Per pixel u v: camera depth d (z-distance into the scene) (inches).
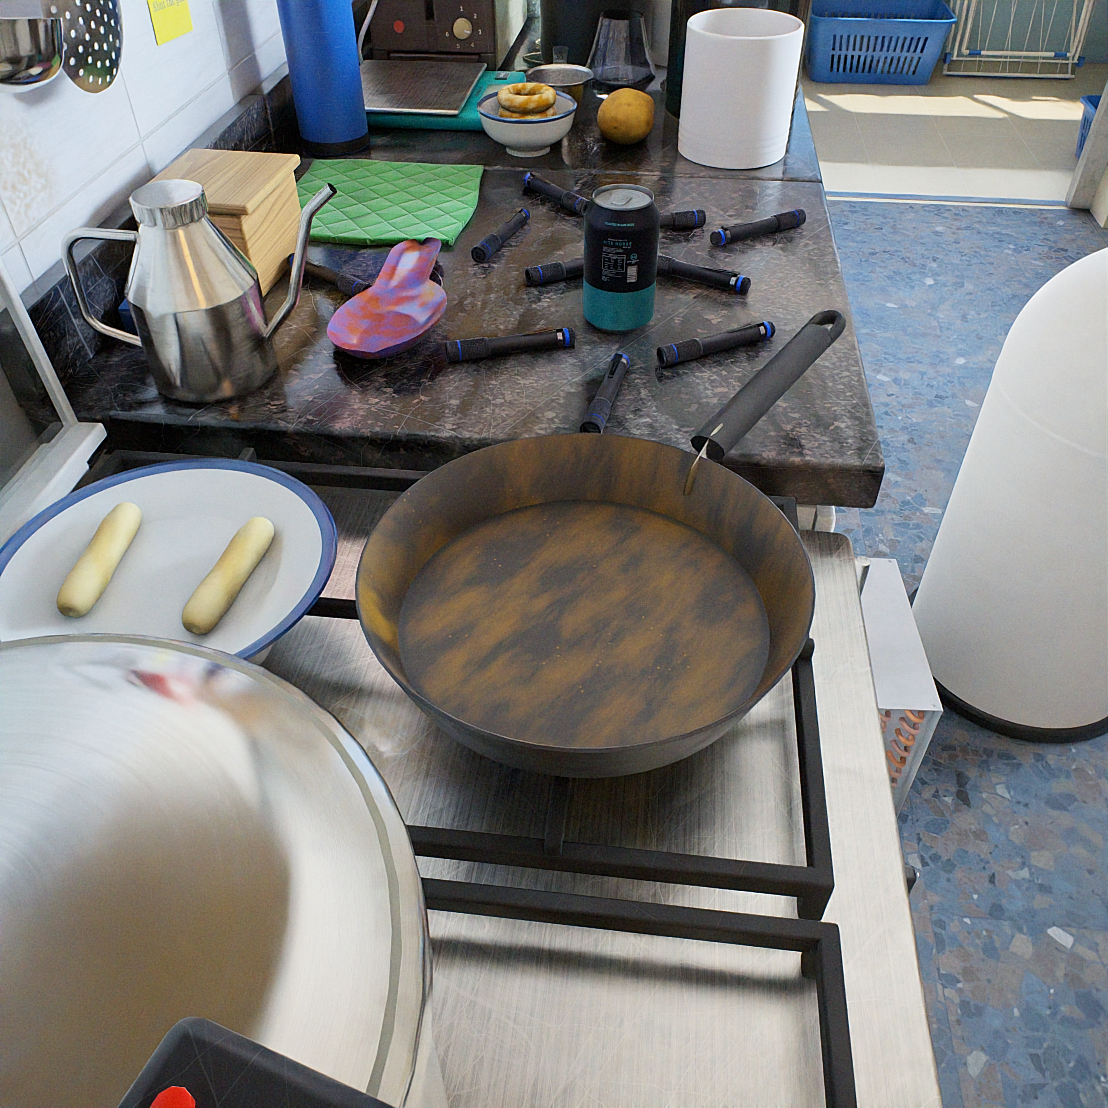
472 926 17.98
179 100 34.98
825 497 26.09
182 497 24.00
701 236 35.74
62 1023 7.81
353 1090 7.33
